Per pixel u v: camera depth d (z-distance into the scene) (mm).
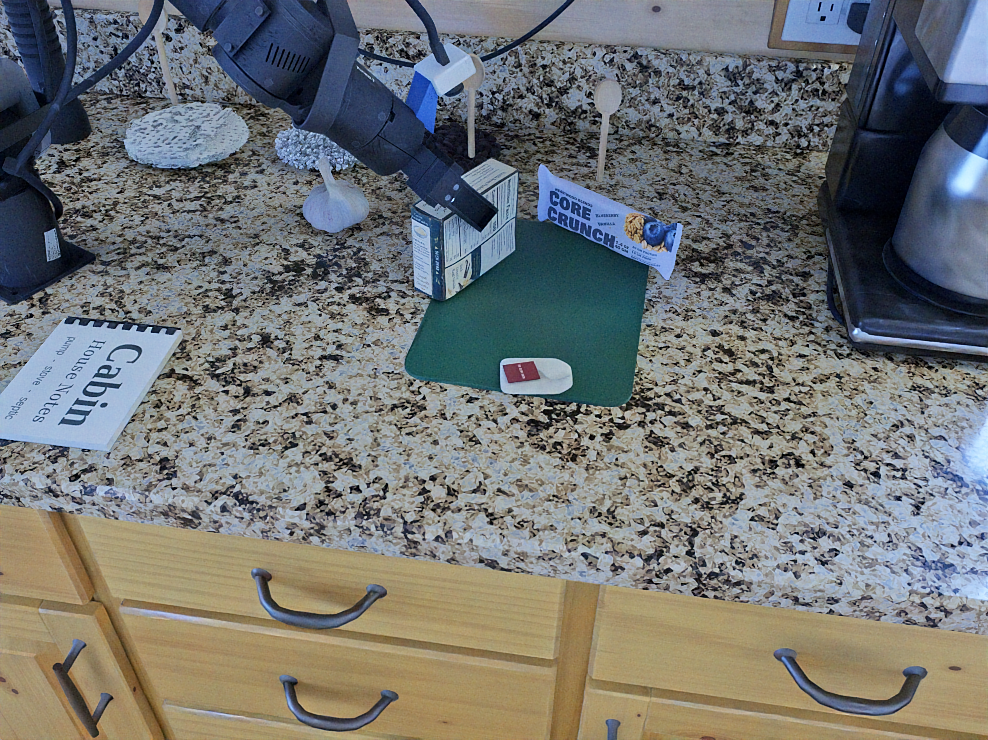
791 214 926
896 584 580
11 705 965
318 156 983
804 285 831
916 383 729
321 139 994
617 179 977
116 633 869
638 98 1023
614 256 857
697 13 986
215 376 725
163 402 701
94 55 1091
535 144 1037
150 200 932
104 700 905
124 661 882
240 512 624
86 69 1105
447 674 786
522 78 1028
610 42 1013
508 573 679
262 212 917
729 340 768
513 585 688
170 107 1048
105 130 1051
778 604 598
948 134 698
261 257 855
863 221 839
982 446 675
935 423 694
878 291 754
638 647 716
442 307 793
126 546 733
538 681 771
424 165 687
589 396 707
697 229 902
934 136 721
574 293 811
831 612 595
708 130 1035
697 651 707
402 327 776
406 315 789
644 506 627
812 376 734
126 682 891
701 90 1006
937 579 583
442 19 1027
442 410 698
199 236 881
